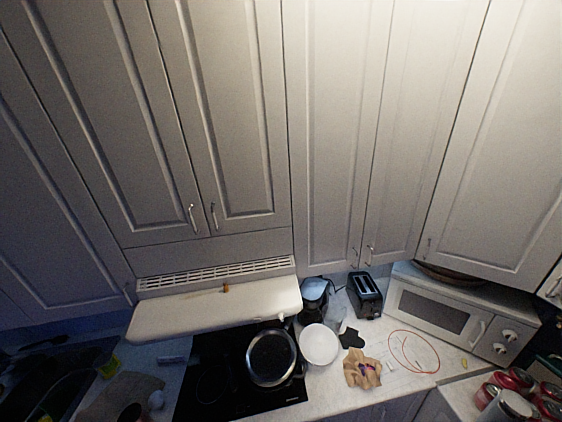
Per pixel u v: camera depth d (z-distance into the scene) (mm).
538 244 641
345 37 495
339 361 938
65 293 665
